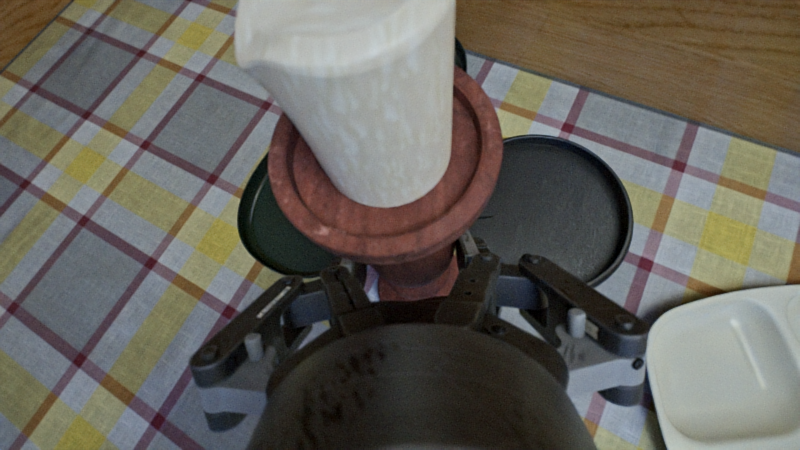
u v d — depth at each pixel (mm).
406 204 113
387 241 103
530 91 384
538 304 154
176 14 490
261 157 395
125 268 368
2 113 464
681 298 299
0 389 340
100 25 501
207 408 115
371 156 84
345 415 57
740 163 331
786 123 312
